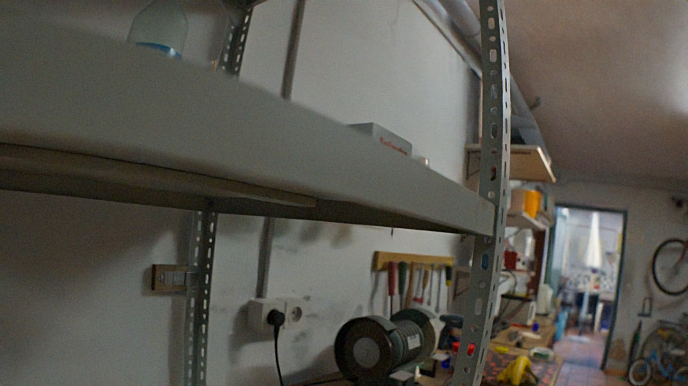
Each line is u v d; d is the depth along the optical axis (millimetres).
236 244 836
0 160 249
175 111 108
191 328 766
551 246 4429
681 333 2912
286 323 913
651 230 3429
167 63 103
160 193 658
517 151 1664
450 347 1462
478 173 1997
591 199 3978
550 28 1534
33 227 501
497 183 402
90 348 595
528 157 1723
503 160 372
